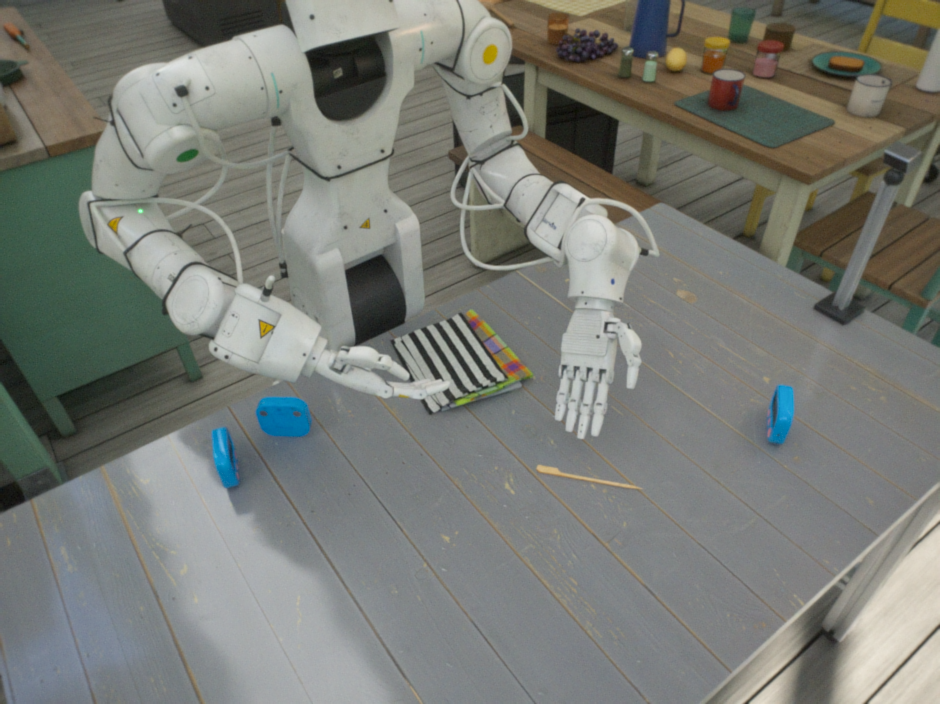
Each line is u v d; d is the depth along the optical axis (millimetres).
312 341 868
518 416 1079
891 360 1139
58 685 801
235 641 831
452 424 1072
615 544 908
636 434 1044
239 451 1048
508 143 1259
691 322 1227
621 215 2101
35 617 863
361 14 856
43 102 1858
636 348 923
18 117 1791
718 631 818
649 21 2180
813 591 851
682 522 929
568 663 797
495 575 882
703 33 2401
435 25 971
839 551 889
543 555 900
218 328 893
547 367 1157
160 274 941
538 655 805
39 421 2186
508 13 2638
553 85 2357
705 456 1009
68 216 1787
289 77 875
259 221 3014
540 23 2540
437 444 1044
